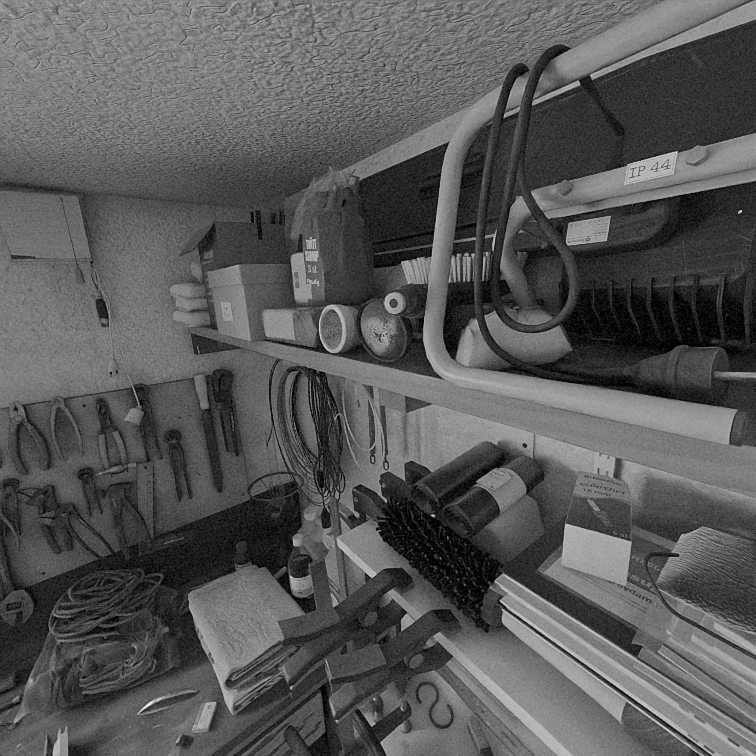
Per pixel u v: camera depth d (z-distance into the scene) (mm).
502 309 321
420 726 687
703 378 223
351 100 554
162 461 1175
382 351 432
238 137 667
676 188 251
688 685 279
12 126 593
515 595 381
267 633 943
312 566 507
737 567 275
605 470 524
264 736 886
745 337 302
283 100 545
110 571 1031
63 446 1014
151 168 807
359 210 573
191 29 392
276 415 1419
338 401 1111
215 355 1245
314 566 509
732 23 360
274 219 913
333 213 542
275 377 1391
